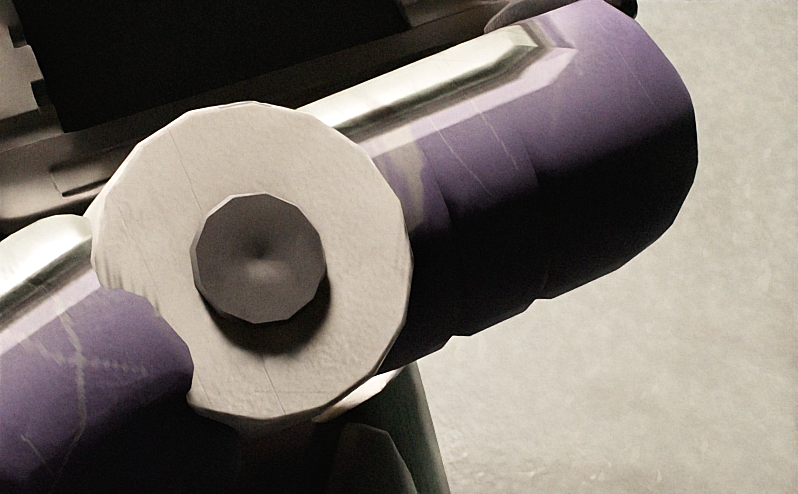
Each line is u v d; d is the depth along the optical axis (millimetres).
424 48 332
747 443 303
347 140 110
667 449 302
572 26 118
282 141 109
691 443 303
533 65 116
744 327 314
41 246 106
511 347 310
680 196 120
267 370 107
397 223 110
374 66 330
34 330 104
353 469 123
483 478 298
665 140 117
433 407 304
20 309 104
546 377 308
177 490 107
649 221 119
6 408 102
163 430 105
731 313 315
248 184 108
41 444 102
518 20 121
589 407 305
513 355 309
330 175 110
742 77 338
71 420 103
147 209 106
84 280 105
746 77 338
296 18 340
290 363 107
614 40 117
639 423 304
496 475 299
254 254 107
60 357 103
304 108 114
